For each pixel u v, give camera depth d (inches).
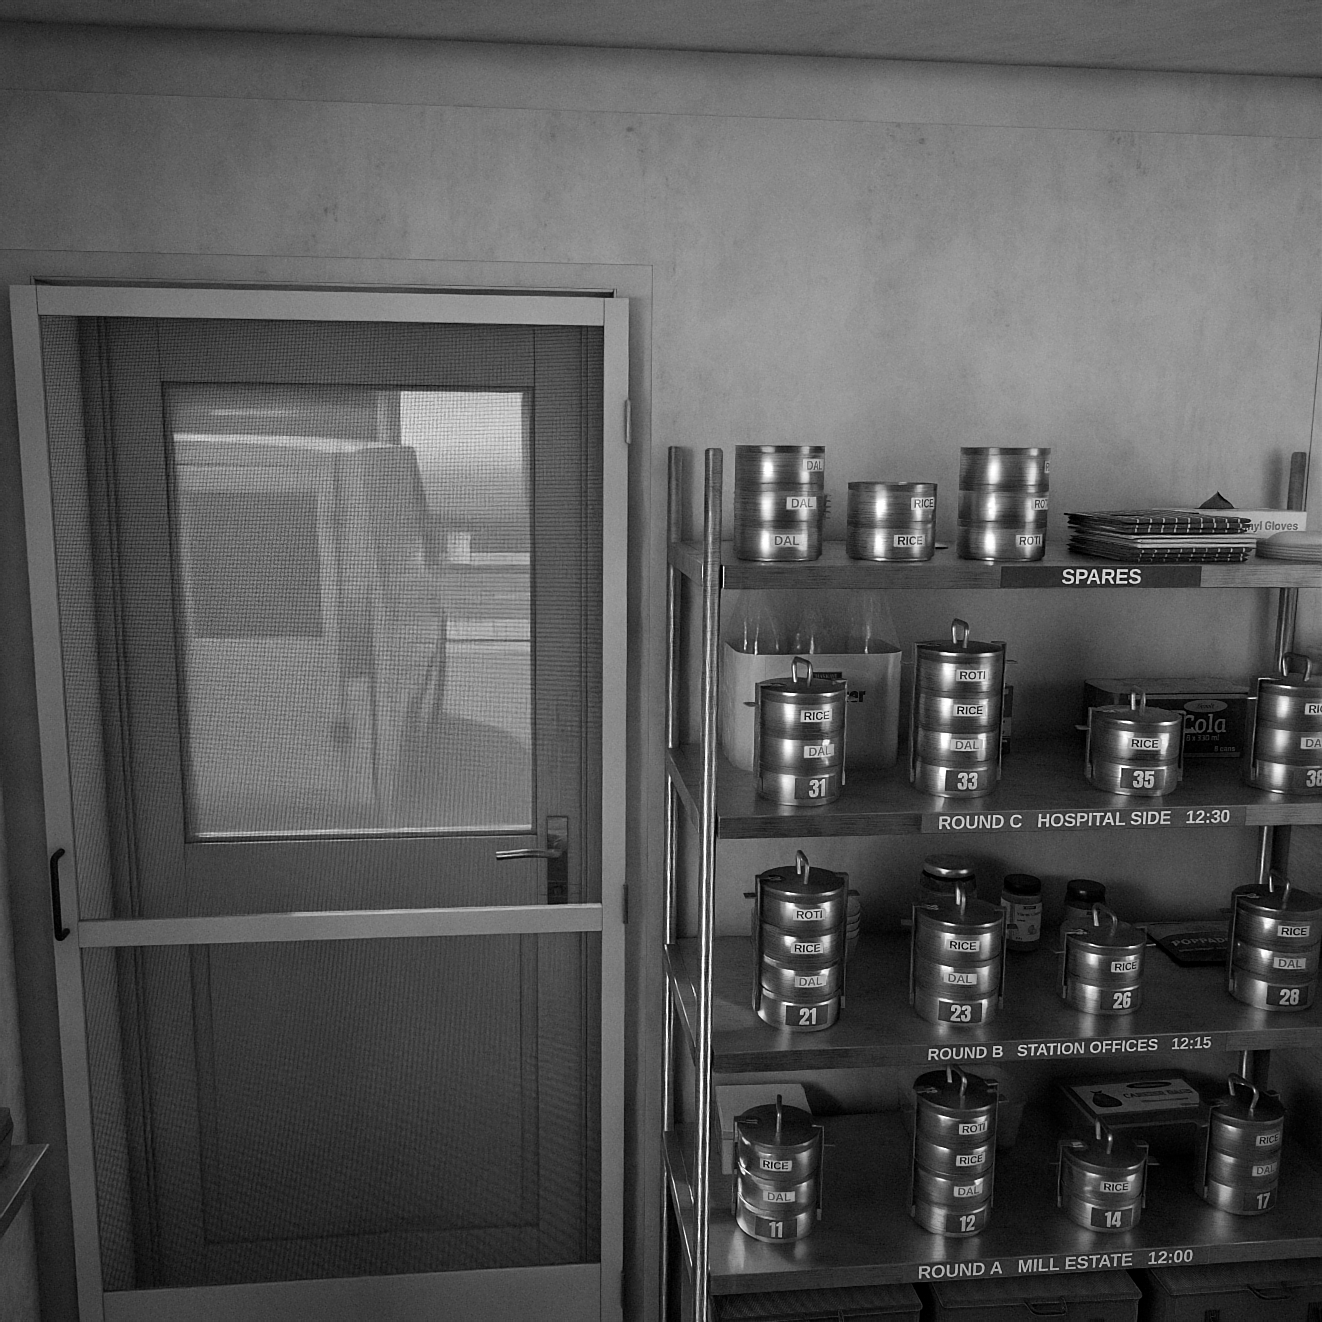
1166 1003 82.65
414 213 83.59
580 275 85.41
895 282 87.70
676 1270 97.76
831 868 93.96
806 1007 77.65
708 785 72.74
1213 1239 81.64
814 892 76.66
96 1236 90.29
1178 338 90.48
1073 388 90.23
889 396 88.90
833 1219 83.36
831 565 71.49
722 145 85.02
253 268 83.10
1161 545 74.65
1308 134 89.24
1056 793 78.63
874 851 94.11
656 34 80.53
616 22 78.29
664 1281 95.94
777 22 78.01
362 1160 103.58
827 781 75.29
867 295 87.63
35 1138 90.71
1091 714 79.68
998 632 92.48
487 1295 94.46
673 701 88.91
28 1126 90.52
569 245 84.97
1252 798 77.93
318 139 82.24
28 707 85.95
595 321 84.07
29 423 81.26
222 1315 92.44
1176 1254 80.94
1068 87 86.94
